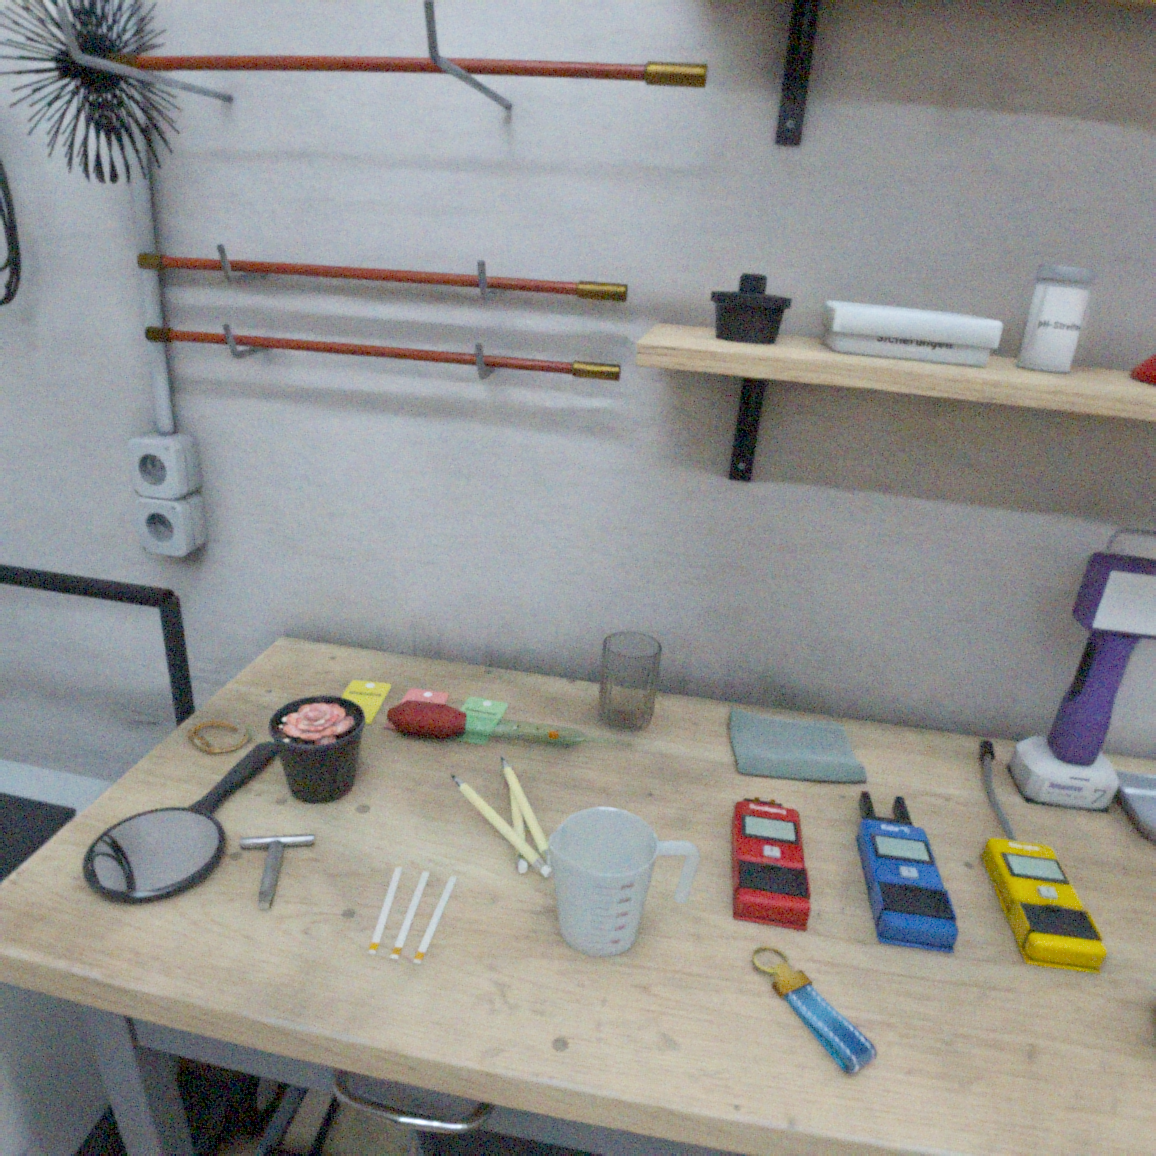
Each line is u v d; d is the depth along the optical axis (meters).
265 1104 1.258
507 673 1.019
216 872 0.667
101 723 1.194
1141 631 0.752
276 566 1.036
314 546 1.015
